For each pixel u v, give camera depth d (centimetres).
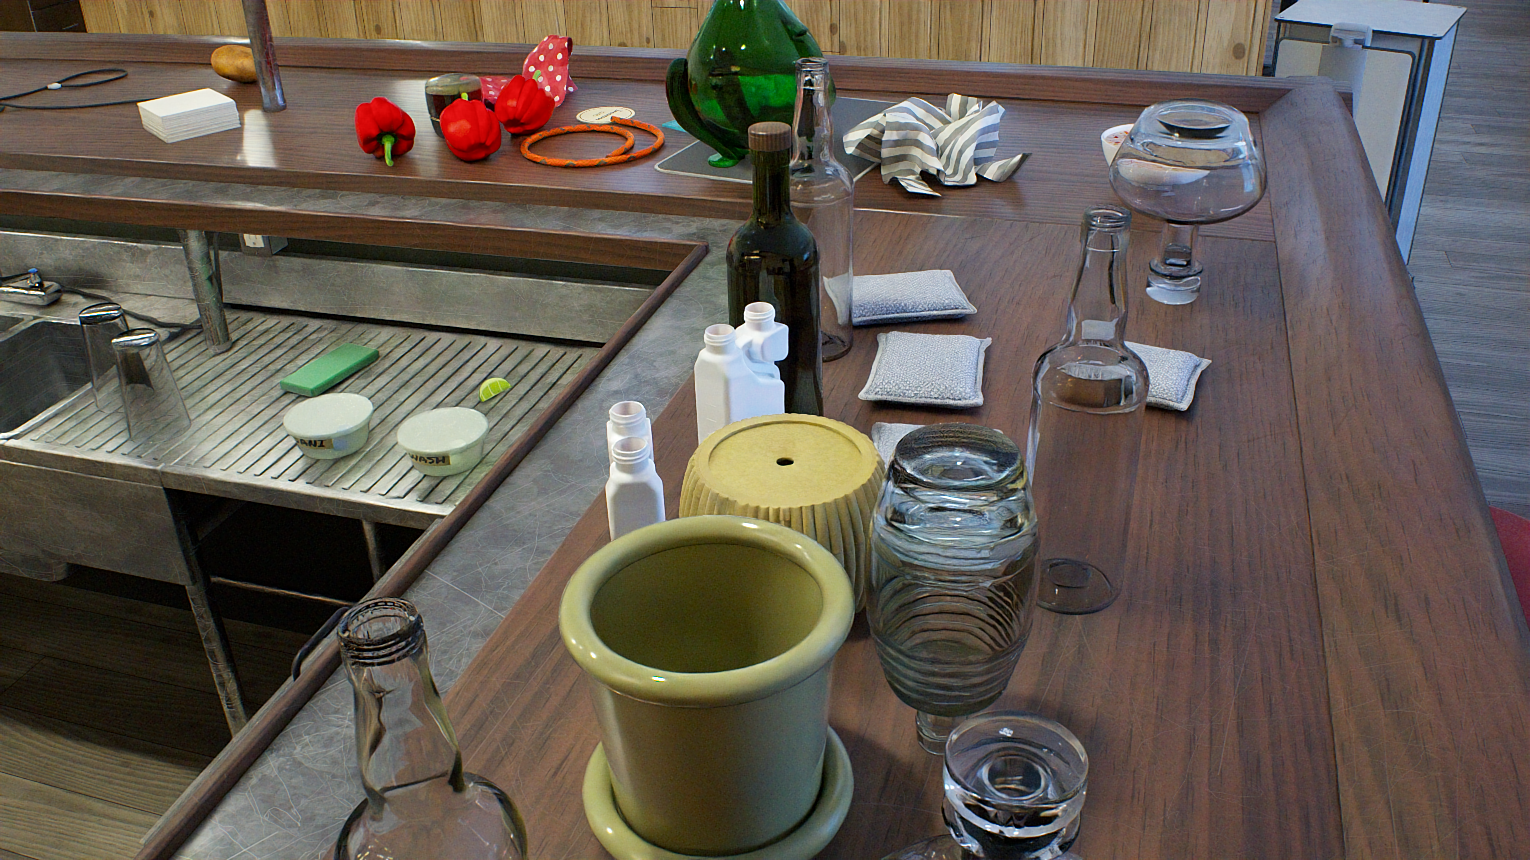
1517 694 76.7
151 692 249.0
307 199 183.6
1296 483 104.5
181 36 259.3
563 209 176.0
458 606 98.2
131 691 249.3
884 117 169.3
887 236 155.6
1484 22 730.6
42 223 231.6
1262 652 86.2
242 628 266.3
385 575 238.4
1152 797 75.1
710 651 78.8
